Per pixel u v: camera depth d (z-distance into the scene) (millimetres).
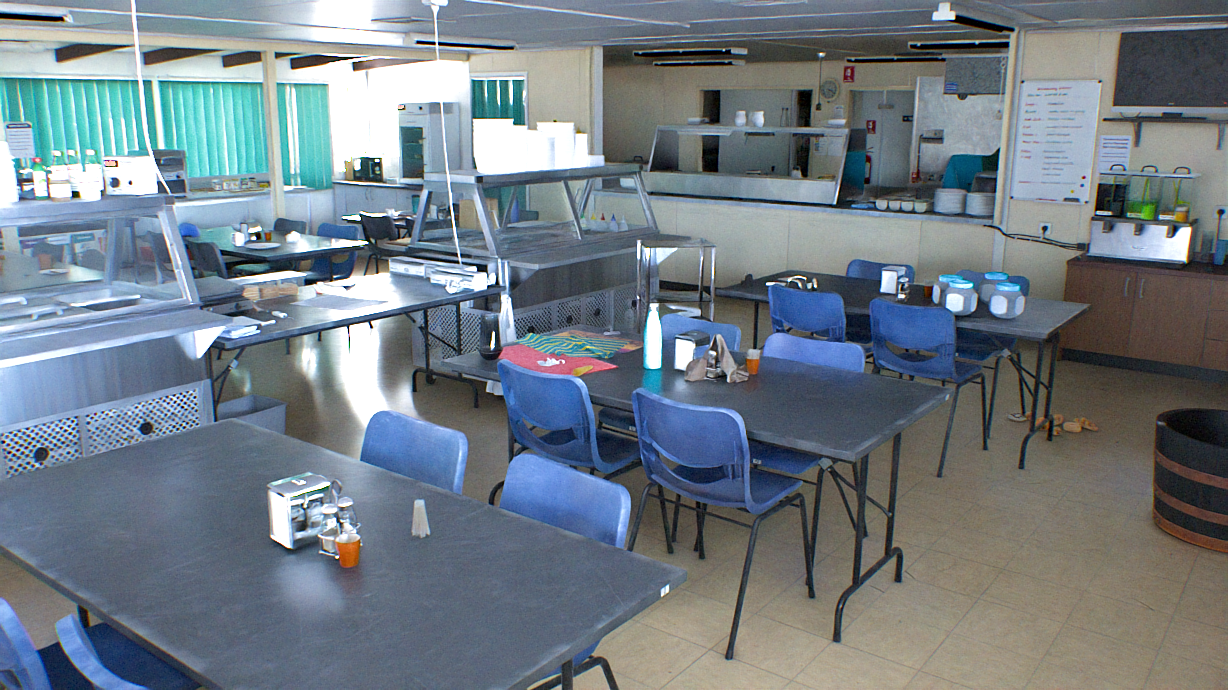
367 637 1916
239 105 10455
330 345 7368
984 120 11450
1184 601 3582
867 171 13629
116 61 9431
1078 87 7125
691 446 3248
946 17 5482
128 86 9492
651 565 2227
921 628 3398
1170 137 6838
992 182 7944
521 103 10458
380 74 11643
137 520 2446
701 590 3663
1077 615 3484
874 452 5141
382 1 5618
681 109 13926
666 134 9792
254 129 10620
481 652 1867
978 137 11527
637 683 3068
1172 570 3825
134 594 2074
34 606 3501
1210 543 3995
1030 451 5164
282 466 2822
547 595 2087
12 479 2705
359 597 2072
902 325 4870
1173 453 4058
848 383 3706
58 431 4137
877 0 5412
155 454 2910
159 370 4167
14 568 3787
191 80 10062
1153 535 4143
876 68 12116
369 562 2232
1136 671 3133
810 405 3430
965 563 3886
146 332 3819
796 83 12796
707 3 5653
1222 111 6413
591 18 6661
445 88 11035
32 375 3756
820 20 6687
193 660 1829
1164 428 4106
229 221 10645
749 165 14895
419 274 5920
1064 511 4392
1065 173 7288
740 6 5681
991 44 8323
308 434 5373
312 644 1889
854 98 13761
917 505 4456
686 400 3481
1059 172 7312
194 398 4468
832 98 12489
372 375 6556
